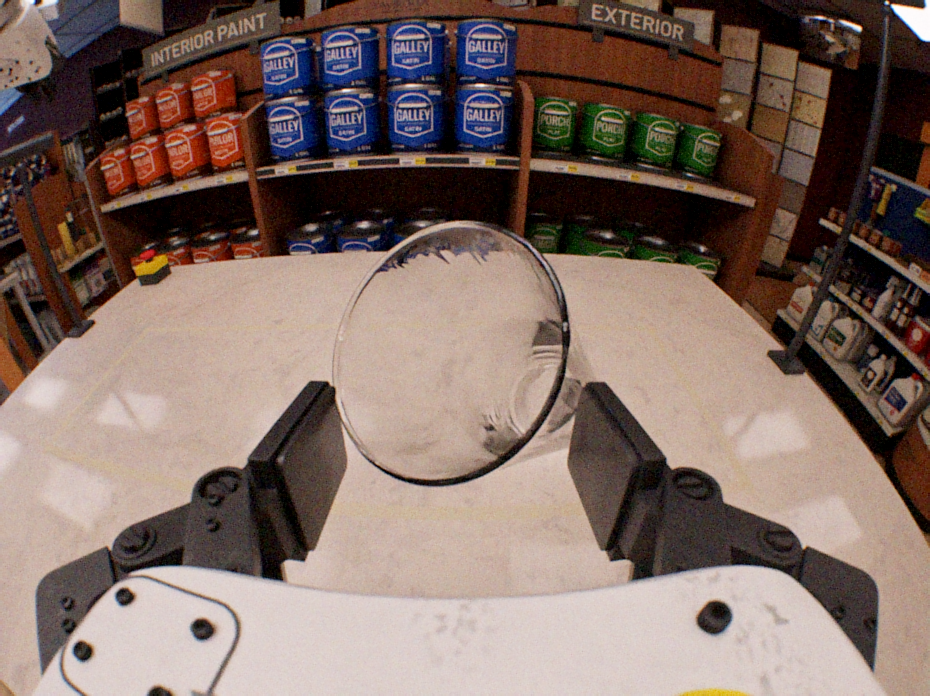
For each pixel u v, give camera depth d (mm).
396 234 1086
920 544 190
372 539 288
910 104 1407
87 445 320
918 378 929
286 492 67
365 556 274
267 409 407
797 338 466
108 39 1965
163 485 301
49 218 1205
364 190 1309
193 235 1214
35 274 1243
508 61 766
